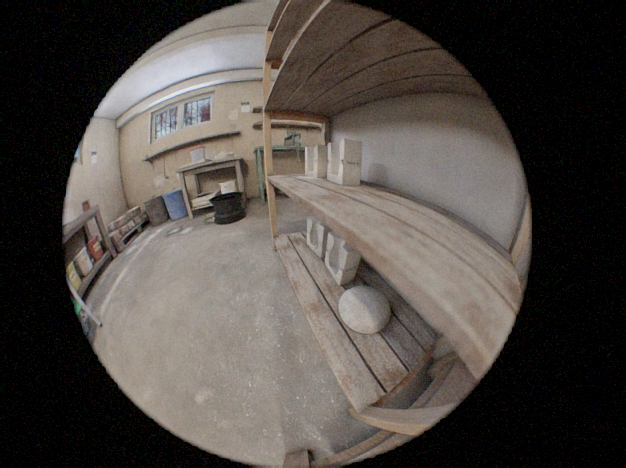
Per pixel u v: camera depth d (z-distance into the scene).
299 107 0.511
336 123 0.625
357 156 0.358
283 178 0.574
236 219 1.460
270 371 0.318
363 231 0.138
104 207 0.649
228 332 0.441
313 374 0.309
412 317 0.343
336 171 0.463
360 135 0.505
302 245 0.820
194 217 1.649
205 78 0.922
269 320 0.515
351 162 0.365
